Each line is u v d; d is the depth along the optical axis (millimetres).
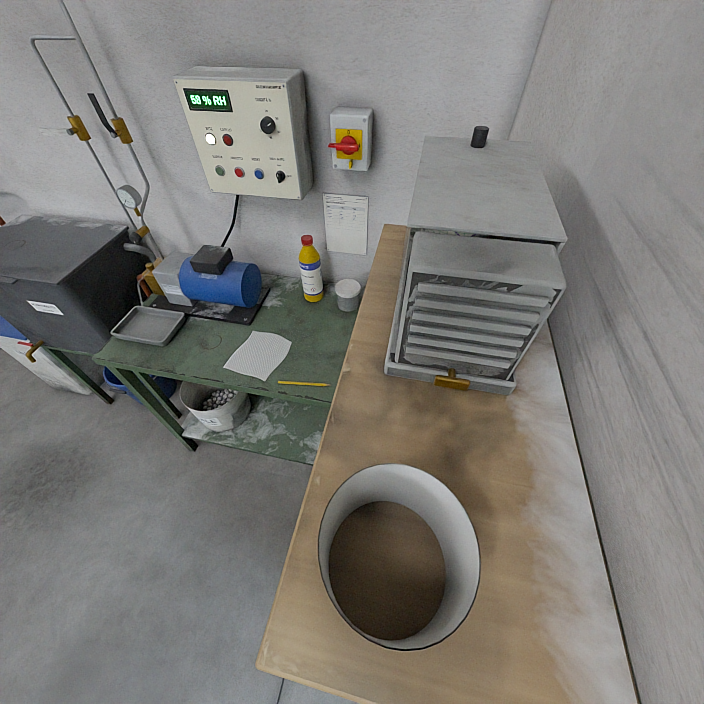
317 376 1011
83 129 981
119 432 1750
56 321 1240
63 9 765
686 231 231
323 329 1140
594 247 346
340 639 229
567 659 220
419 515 279
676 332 226
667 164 260
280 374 1018
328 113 871
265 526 1444
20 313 1255
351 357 392
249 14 756
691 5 261
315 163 976
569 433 324
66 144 1110
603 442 282
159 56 858
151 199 1203
